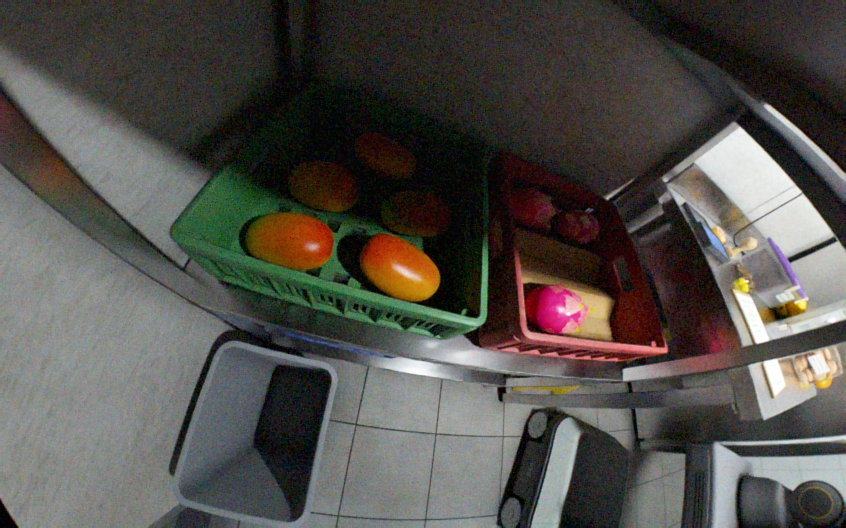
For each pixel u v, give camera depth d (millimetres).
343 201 356
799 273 570
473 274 330
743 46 146
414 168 458
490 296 390
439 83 437
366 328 341
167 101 208
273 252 282
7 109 54
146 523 229
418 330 341
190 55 211
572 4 289
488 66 397
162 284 225
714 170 459
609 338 455
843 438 294
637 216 593
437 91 452
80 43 98
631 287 1027
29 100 79
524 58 375
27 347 104
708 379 348
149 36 153
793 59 93
